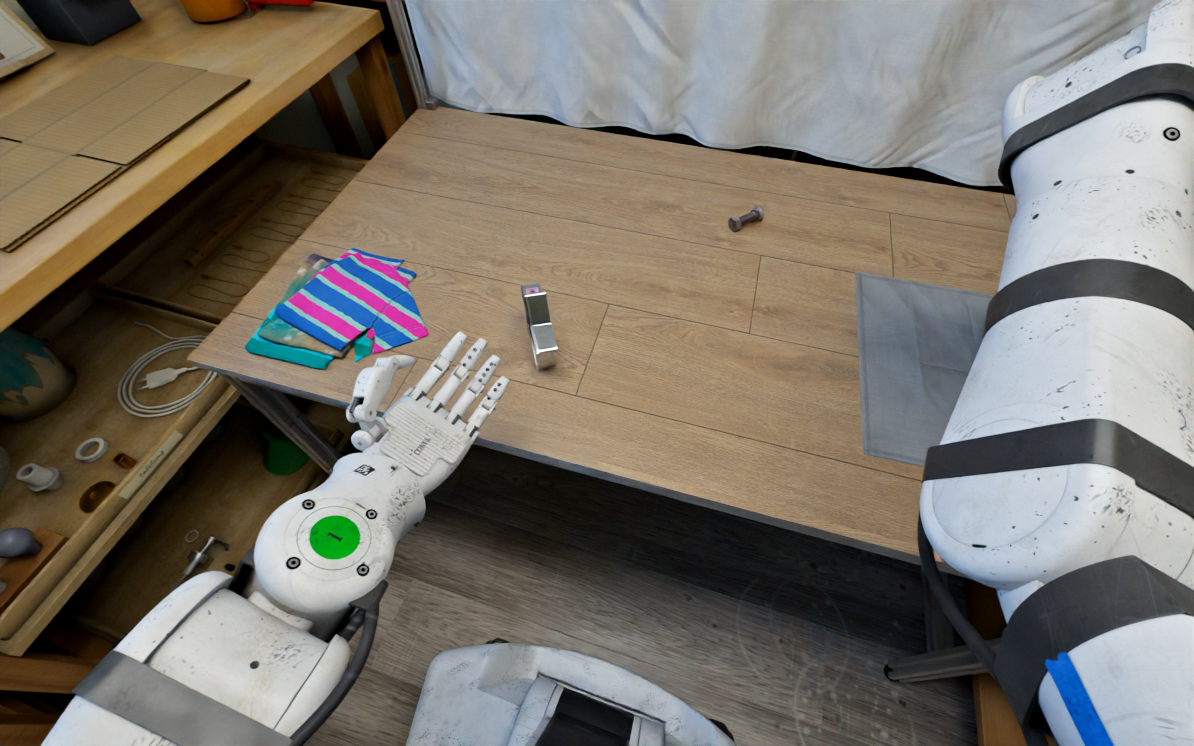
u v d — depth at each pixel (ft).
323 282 2.449
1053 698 0.590
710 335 2.367
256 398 2.581
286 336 2.287
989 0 2.376
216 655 0.825
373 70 3.586
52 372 2.948
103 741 0.709
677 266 2.629
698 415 2.123
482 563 4.110
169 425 2.933
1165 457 0.667
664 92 3.103
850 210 2.876
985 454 0.798
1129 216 0.867
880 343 2.329
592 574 4.056
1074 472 0.664
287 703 0.836
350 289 2.444
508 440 2.063
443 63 3.345
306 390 2.207
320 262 2.560
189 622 0.834
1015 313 0.907
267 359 2.304
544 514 4.337
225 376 2.447
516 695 2.594
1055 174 1.002
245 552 3.734
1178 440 0.692
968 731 3.459
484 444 2.114
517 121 3.432
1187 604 0.549
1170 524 0.645
